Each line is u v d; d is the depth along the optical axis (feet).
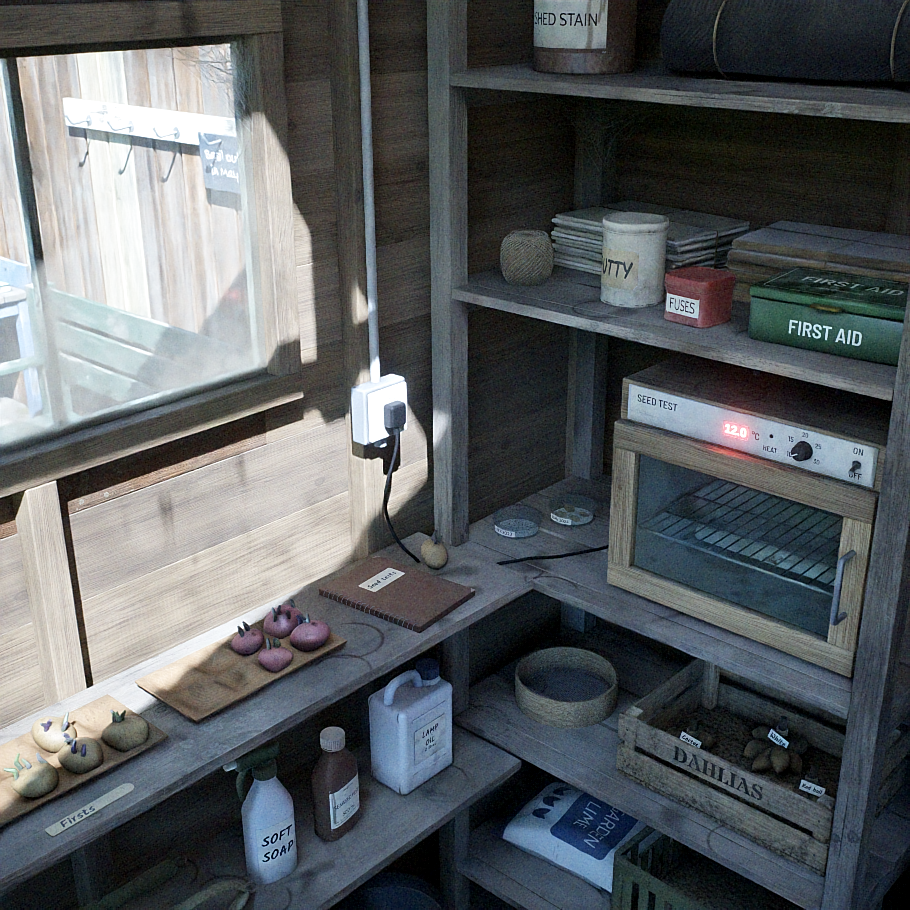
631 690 7.807
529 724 7.466
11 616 5.403
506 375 7.657
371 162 6.047
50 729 5.091
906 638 6.134
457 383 6.750
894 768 6.738
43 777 4.795
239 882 5.883
